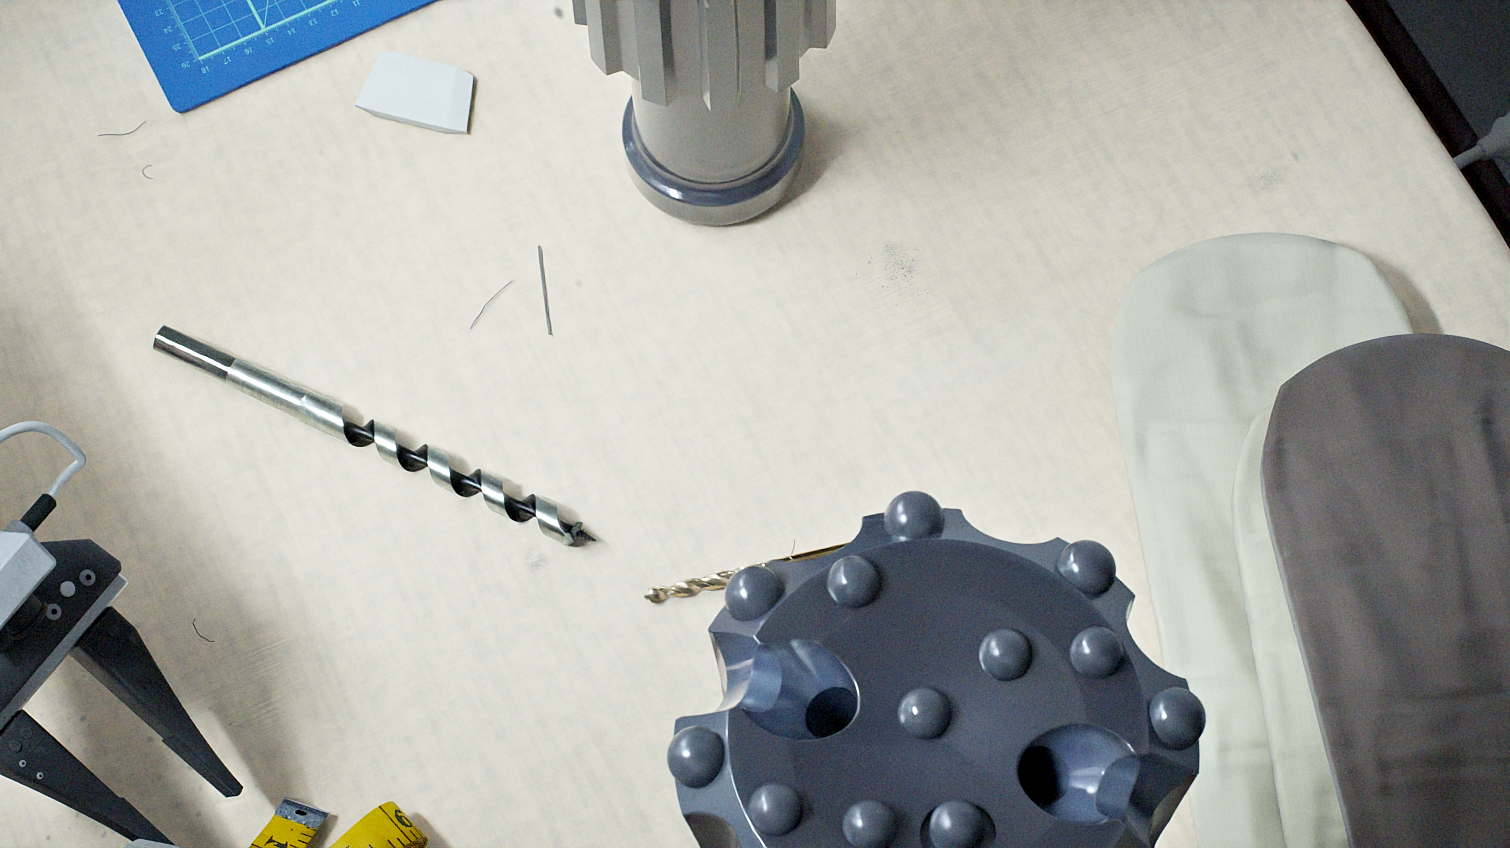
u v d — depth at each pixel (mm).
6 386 1408
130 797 1327
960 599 1008
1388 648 1284
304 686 1347
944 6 1485
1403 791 1259
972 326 1414
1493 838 1250
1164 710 988
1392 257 1427
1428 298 1418
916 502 1018
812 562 1017
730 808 982
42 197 1448
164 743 1291
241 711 1343
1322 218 1435
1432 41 2280
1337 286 1399
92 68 1477
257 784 1329
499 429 1396
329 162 1454
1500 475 1319
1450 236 1431
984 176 1446
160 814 1324
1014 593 1008
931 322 1416
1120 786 989
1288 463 1319
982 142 1454
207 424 1399
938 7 1484
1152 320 1394
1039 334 1412
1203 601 1338
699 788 990
